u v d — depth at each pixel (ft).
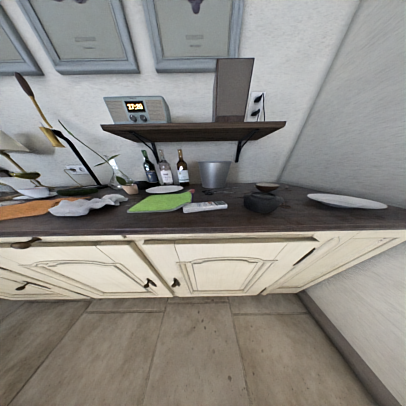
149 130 1.523
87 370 1.538
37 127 2.074
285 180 2.603
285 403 1.301
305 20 1.400
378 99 1.212
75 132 2.132
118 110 1.456
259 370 1.514
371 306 1.314
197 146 2.317
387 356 1.209
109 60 1.546
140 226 0.802
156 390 1.392
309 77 1.712
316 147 1.879
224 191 1.869
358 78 1.358
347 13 1.373
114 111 1.462
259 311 2.126
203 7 1.318
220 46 1.497
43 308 2.234
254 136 1.939
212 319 2.028
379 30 1.190
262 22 1.405
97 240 0.951
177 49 1.509
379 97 1.205
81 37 1.439
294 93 1.824
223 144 2.299
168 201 1.313
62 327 1.961
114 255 0.991
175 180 2.817
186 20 1.371
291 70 1.665
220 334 1.845
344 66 1.484
